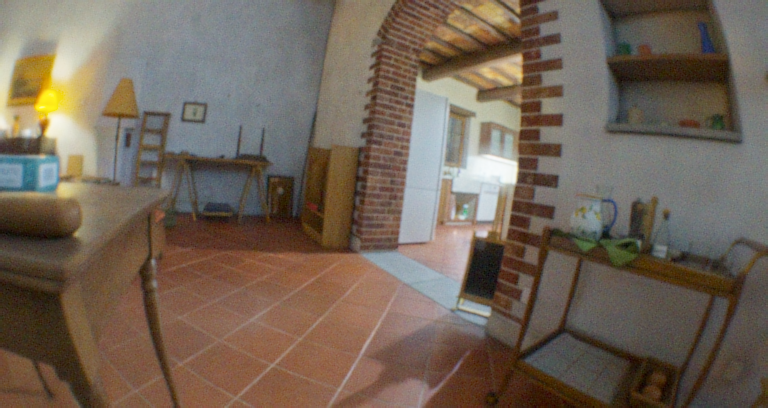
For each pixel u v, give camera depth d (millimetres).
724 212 488
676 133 663
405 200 3301
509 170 6994
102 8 2208
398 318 1581
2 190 194
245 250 2413
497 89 5551
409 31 2619
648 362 611
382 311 1653
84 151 2564
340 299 1751
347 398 884
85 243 174
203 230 2801
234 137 3780
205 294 1460
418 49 2817
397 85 2788
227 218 3341
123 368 660
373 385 978
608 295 912
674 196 694
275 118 4046
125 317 966
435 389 973
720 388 312
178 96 3252
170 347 906
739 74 352
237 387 818
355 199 2974
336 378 994
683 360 532
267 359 1032
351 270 2322
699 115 684
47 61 1812
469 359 1191
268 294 1652
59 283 121
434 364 1150
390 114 2793
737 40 307
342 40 3654
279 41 3860
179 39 3075
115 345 754
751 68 283
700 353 470
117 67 2586
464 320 1602
